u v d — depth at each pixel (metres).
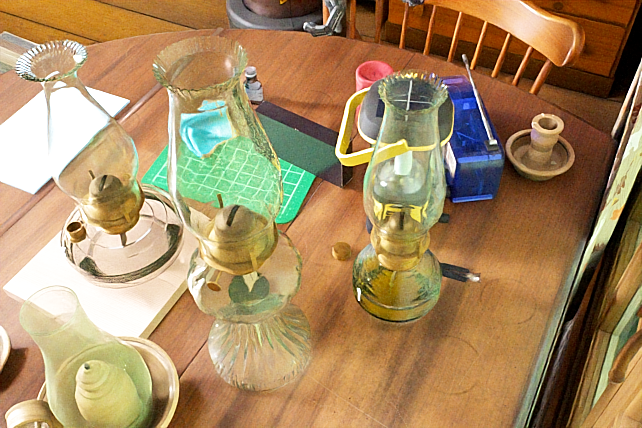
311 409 0.774
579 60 2.225
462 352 0.816
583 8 2.093
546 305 0.857
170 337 0.848
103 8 2.816
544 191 0.994
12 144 1.111
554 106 1.127
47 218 0.998
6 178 1.056
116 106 1.169
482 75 1.193
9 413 0.697
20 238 0.973
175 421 0.771
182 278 0.886
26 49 2.605
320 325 0.851
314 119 1.129
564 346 1.568
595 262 1.126
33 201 1.024
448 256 0.918
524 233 0.940
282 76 1.215
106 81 1.228
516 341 0.823
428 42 1.328
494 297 0.869
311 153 0.998
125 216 0.797
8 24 2.759
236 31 1.323
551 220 0.954
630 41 2.496
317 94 1.175
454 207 0.979
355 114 1.133
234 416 0.772
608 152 1.051
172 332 0.853
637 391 0.527
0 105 1.192
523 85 2.342
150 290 0.875
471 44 2.387
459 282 0.887
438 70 1.208
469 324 0.843
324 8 1.310
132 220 0.836
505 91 1.159
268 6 1.518
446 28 2.393
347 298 0.877
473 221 0.959
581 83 2.280
